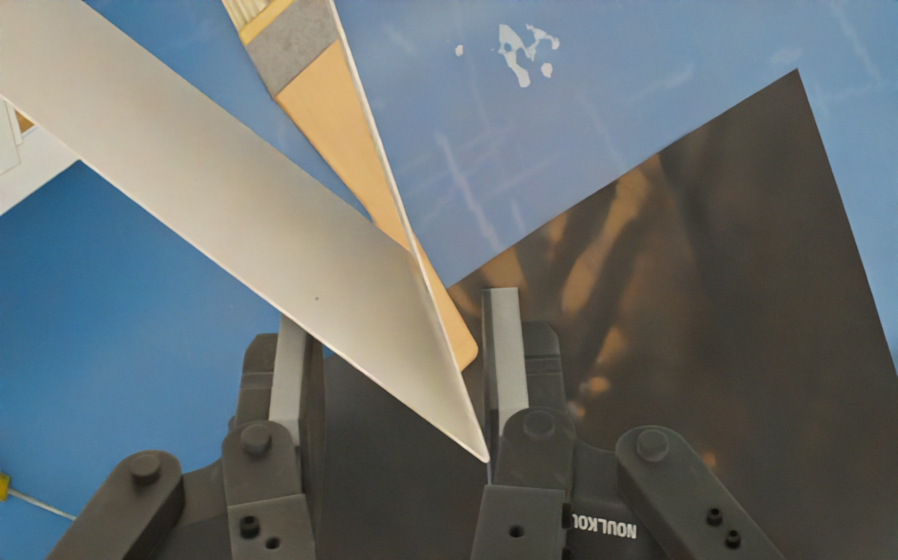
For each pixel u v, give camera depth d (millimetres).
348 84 711
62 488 710
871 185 730
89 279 713
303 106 710
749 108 727
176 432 713
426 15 723
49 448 710
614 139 725
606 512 254
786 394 724
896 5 733
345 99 711
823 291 726
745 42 729
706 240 724
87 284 713
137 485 246
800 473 723
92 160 258
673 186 723
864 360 726
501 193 722
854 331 726
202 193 302
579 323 720
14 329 711
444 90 722
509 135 723
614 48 726
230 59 718
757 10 730
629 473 250
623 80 726
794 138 728
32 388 710
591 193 724
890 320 729
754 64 729
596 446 719
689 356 722
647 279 723
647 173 723
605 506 253
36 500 702
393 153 721
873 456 725
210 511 251
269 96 719
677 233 723
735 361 722
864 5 732
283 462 251
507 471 250
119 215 714
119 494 244
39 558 709
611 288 722
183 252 715
